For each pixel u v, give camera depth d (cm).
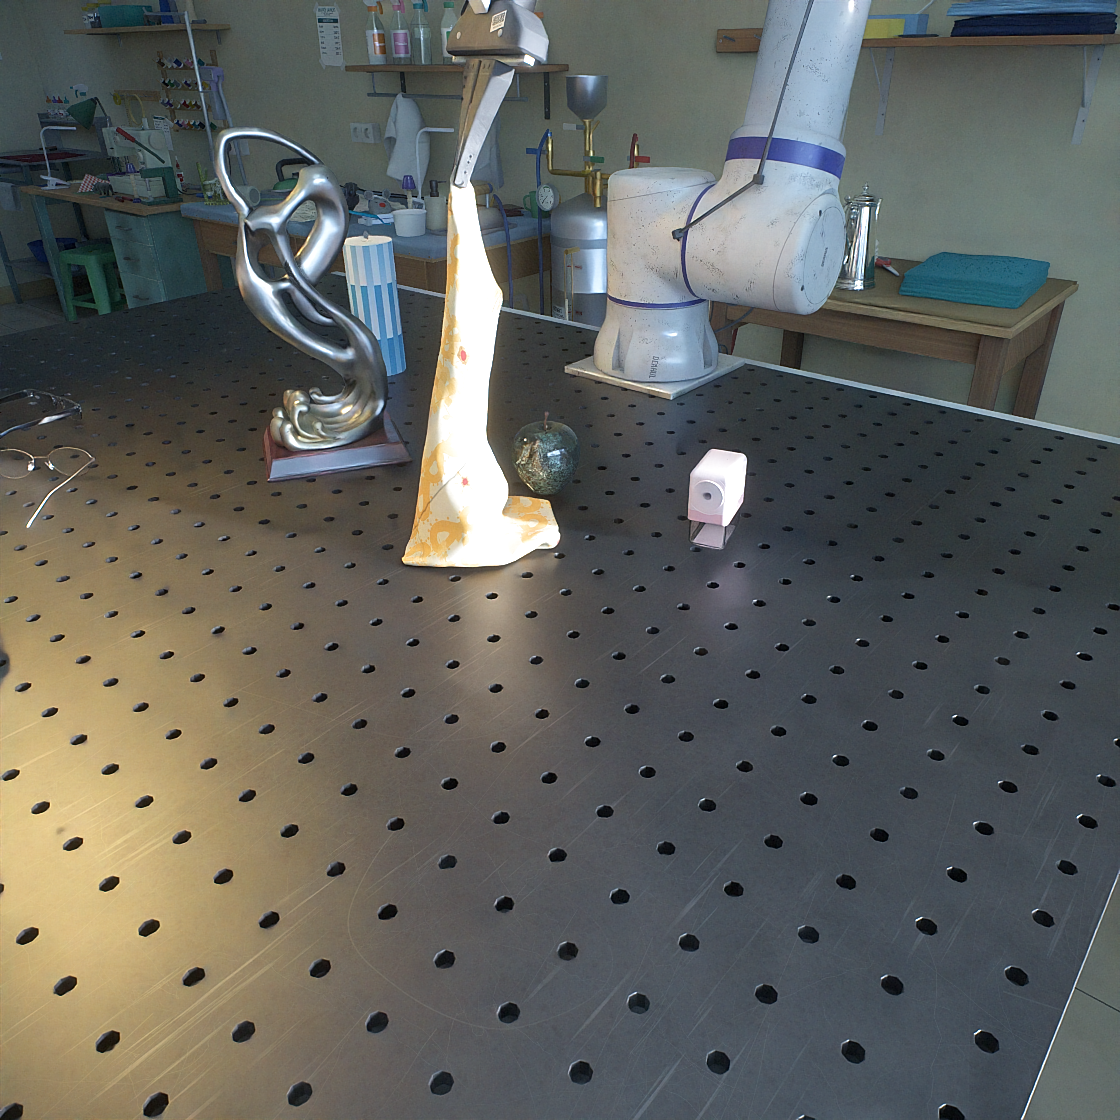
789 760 66.0
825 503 102.4
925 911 54.4
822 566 90.2
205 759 67.1
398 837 60.2
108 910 55.4
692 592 86.3
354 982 50.9
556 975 51.1
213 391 139.1
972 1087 45.3
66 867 58.4
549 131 285.1
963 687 73.1
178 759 67.1
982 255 231.1
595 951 52.4
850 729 68.9
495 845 59.4
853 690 73.0
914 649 77.7
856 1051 47.8
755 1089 45.4
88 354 157.1
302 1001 49.9
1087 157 218.3
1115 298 226.0
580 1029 48.3
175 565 92.4
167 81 442.4
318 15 367.6
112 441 122.0
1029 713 70.2
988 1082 45.5
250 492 107.3
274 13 384.6
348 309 181.3
